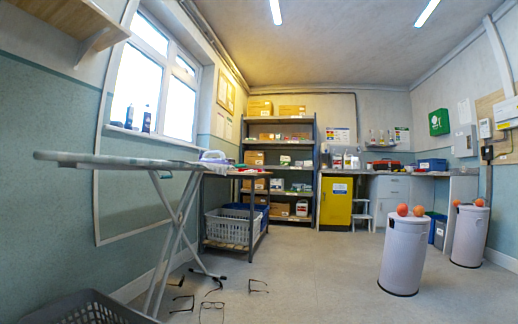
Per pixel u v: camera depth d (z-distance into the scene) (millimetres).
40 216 504
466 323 531
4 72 335
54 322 450
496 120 1000
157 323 534
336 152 3042
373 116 2908
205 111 2054
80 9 439
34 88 461
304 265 1558
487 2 741
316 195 2933
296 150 3212
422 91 2359
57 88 557
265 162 3333
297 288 1203
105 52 760
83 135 709
